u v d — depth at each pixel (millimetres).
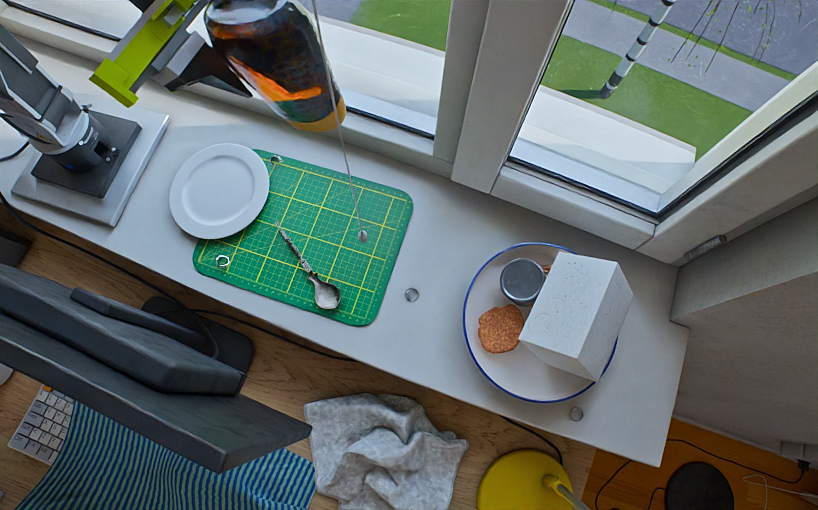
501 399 608
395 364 617
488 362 609
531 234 684
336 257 656
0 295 382
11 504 633
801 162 364
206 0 320
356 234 669
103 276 754
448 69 476
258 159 683
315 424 686
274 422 491
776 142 371
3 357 300
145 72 295
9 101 494
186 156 700
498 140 527
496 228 685
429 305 644
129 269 761
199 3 316
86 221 658
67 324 377
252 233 662
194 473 613
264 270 645
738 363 716
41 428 651
